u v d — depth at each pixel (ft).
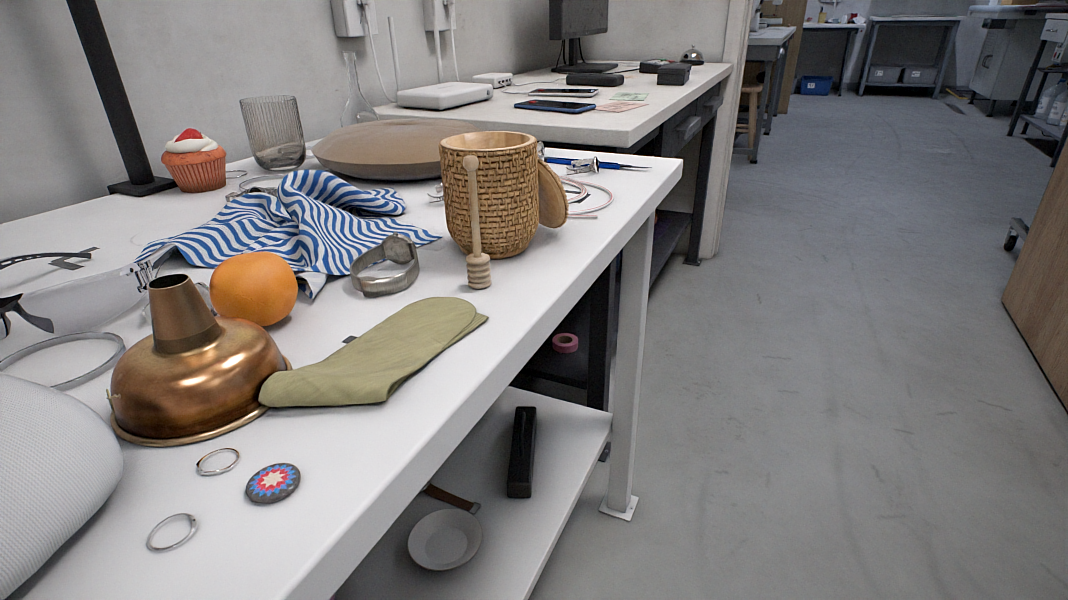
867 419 4.625
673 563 3.455
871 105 18.897
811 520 3.728
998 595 3.238
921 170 11.475
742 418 4.659
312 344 1.307
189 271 1.688
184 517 0.862
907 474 4.079
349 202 2.019
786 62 17.047
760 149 13.356
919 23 19.177
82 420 0.868
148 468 0.957
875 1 20.905
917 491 3.936
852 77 22.199
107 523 0.854
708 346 5.653
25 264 1.754
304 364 1.233
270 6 3.118
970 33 20.179
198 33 2.783
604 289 3.637
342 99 3.724
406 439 1.012
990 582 3.311
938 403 4.797
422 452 1.007
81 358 1.267
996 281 6.872
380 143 2.460
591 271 1.747
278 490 0.889
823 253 7.722
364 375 1.131
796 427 4.550
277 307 1.320
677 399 4.897
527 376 5.236
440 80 4.185
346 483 0.920
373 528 0.908
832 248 7.876
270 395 1.064
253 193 2.050
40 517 0.754
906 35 20.951
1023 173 11.165
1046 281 5.421
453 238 1.744
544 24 6.242
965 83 20.833
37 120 2.260
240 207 2.023
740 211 9.350
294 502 0.886
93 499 0.822
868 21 21.242
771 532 3.647
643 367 5.340
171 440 0.998
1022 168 11.500
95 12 2.172
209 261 1.735
